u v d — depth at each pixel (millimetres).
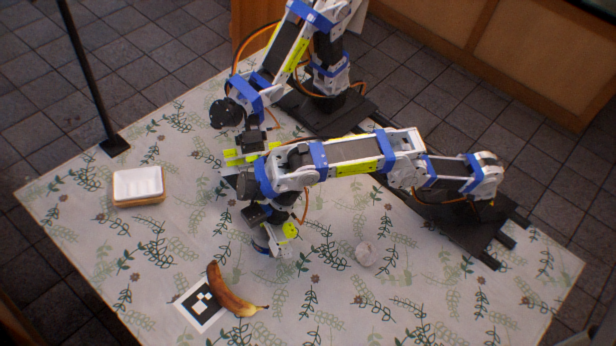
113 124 2170
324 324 1018
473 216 1184
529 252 1183
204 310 1007
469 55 2614
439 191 1218
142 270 1044
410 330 1031
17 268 1728
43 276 1721
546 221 2117
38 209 1103
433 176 1002
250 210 961
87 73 1008
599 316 1871
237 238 1116
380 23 2851
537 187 2228
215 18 2705
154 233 1100
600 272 1991
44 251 1777
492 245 1183
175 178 1196
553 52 2303
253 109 1025
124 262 1050
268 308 1025
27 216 1853
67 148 2064
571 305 1886
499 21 2393
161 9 2699
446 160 1056
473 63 2625
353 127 1333
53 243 1799
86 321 1646
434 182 1023
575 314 1865
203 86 1398
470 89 2587
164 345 956
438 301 1078
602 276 1981
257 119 1083
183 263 1064
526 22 2304
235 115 1013
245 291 1042
